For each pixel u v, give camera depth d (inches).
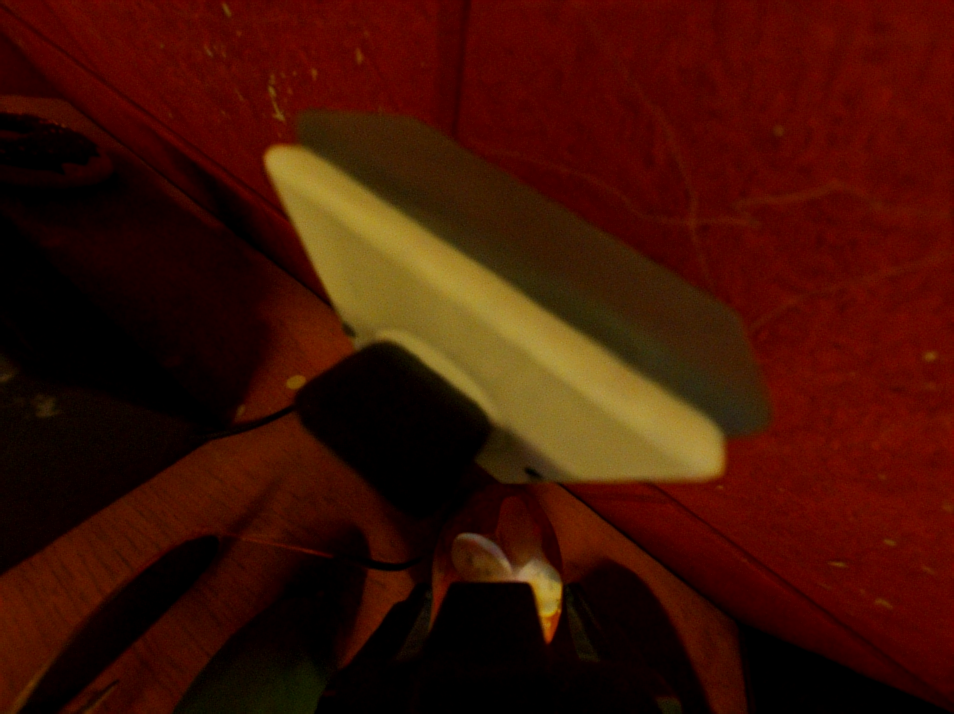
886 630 4.12
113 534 4.89
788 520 3.73
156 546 4.97
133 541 4.92
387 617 4.12
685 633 6.92
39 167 8.21
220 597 4.84
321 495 6.23
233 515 5.55
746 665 7.00
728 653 6.96
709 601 7.65
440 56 2.33
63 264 7.56
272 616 4.02
